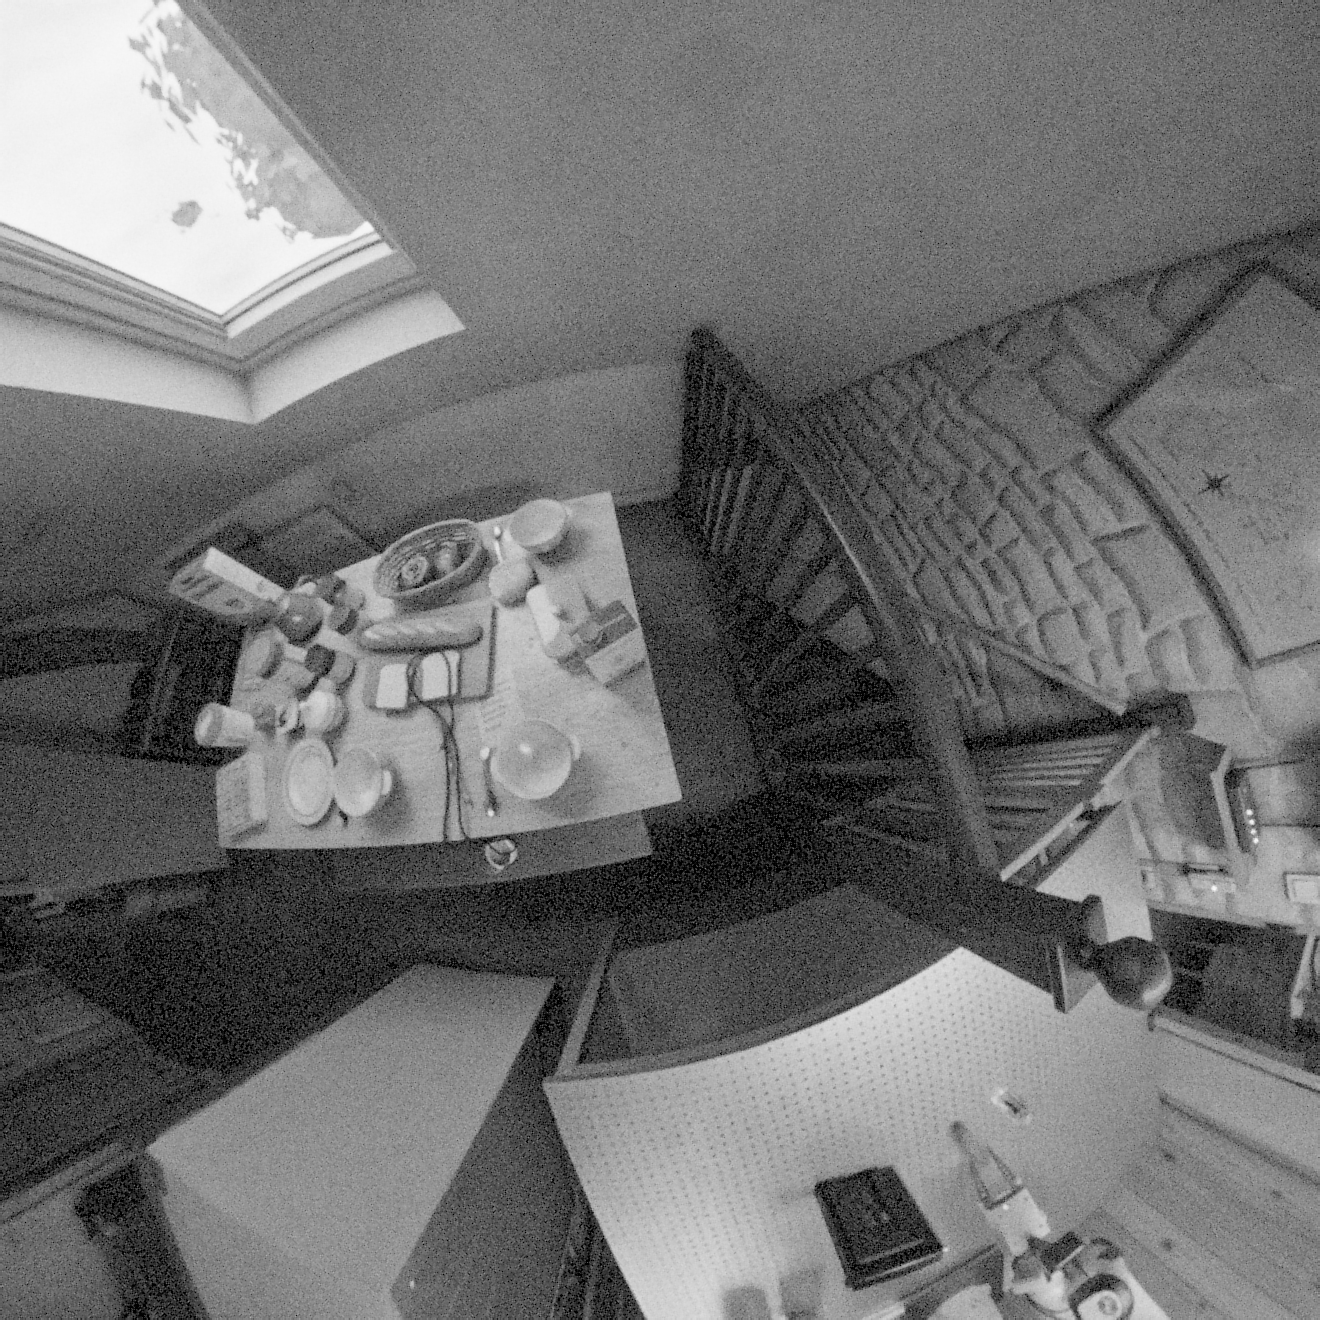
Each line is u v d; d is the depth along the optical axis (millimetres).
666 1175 238
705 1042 693
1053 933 183
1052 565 754
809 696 1952
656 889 1080
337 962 844
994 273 419
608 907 1050
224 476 626
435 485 1253
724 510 1091
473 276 420
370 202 195
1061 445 612
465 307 502
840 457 1714
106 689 635
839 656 2149
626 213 357
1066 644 748
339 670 567
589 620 458
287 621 564
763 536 879
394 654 611
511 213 305
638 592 1539
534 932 998
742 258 506
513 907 1031
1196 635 359
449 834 502
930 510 1225
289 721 520
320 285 362
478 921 998
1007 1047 286
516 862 735
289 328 417
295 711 534
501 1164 297
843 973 768
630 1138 275
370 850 712
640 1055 673
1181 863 343
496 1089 412
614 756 566
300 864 994
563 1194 377
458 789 520
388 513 1281
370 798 500
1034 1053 264
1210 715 326
